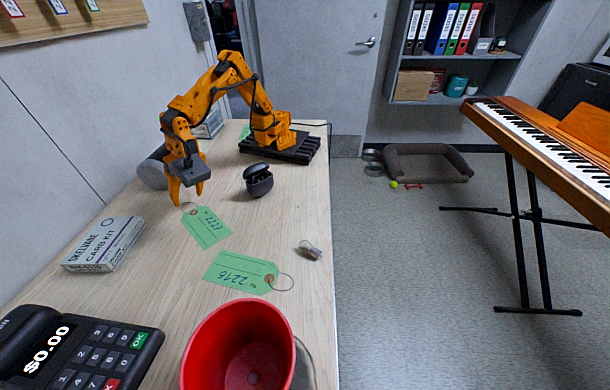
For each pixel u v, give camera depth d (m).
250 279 0.373
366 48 1.692
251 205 0.505
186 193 0.538
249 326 0.281
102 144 0.500
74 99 0.441
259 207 0.500
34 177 0.381
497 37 1.664
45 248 0.399
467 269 1.380
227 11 6.477
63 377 0.254
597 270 1.367
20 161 0.363
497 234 1.577
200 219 0.474
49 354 0.272
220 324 0.255
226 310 0.252
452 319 1.169
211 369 0.250
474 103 1.457
